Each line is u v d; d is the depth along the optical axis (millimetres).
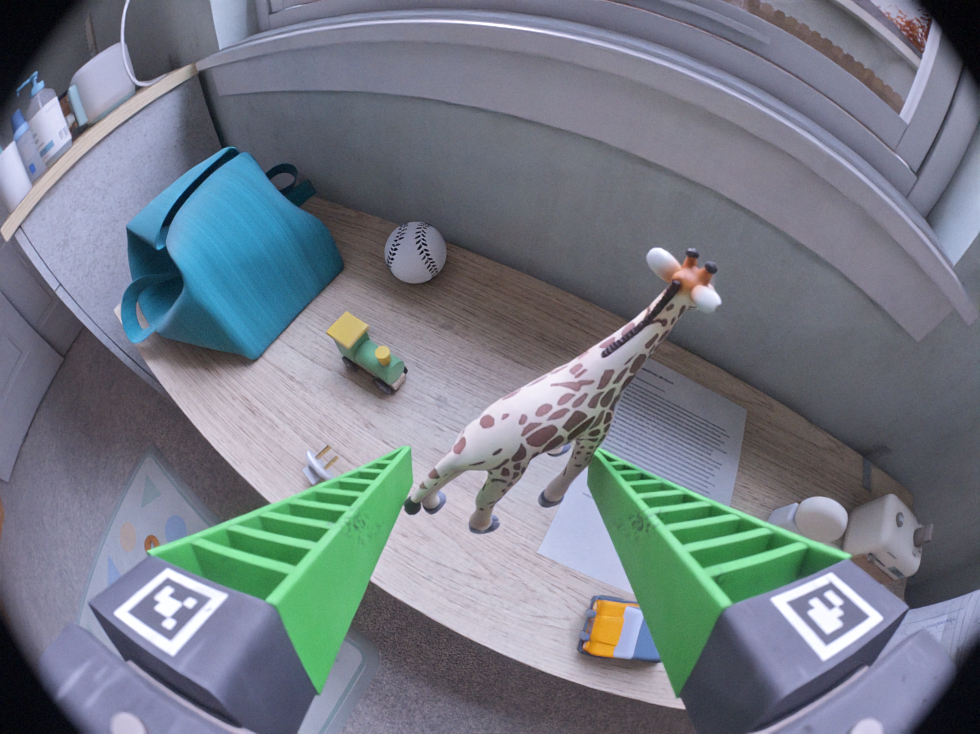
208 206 284
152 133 347
